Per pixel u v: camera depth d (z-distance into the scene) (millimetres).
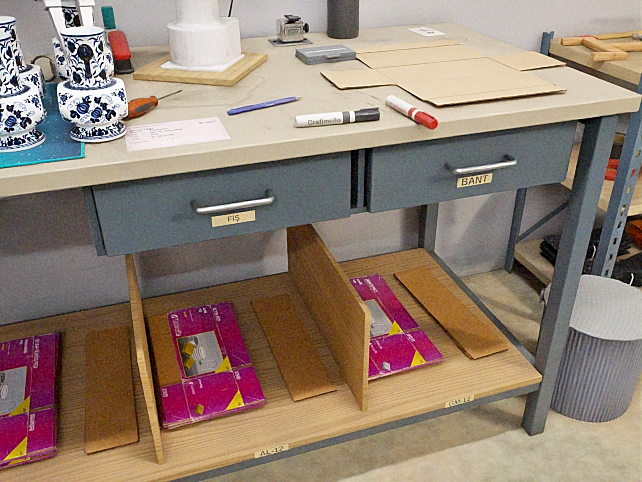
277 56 1353
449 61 1298
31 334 1570
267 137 932
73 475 1198
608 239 1664
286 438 1273
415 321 1570
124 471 1205
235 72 1194
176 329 1541
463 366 1456
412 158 1061
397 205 1098
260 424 1306
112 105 889
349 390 1391
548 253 2017
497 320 1634
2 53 835
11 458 1192
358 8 1477
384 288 1695
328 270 1396
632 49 1646
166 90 1143
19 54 959
